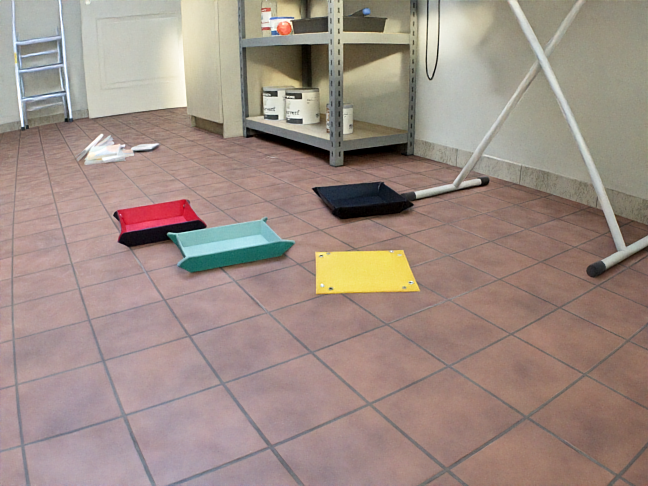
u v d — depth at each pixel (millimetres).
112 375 711
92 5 3386
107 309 900
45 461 533
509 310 881
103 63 3601
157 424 616
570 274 1010
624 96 1268
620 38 1226
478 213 1385
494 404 646
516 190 1601
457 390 679
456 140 1886
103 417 621
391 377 713
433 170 1846
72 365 729
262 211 1422
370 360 754
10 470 509
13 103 3473
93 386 683
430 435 598
